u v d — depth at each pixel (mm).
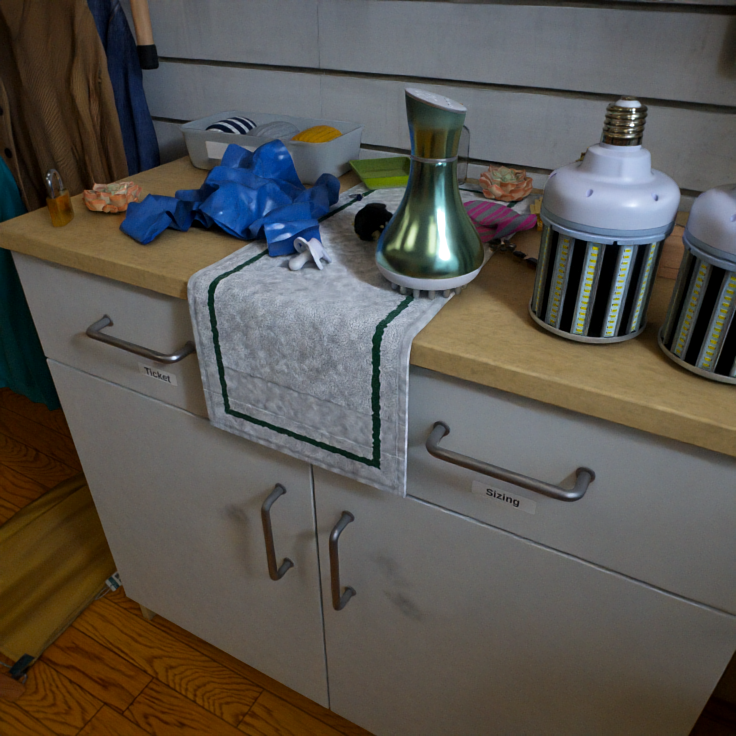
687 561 516
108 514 1004
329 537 684
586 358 502
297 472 710
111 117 1002
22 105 1079
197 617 1032
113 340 697
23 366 1068
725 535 487
